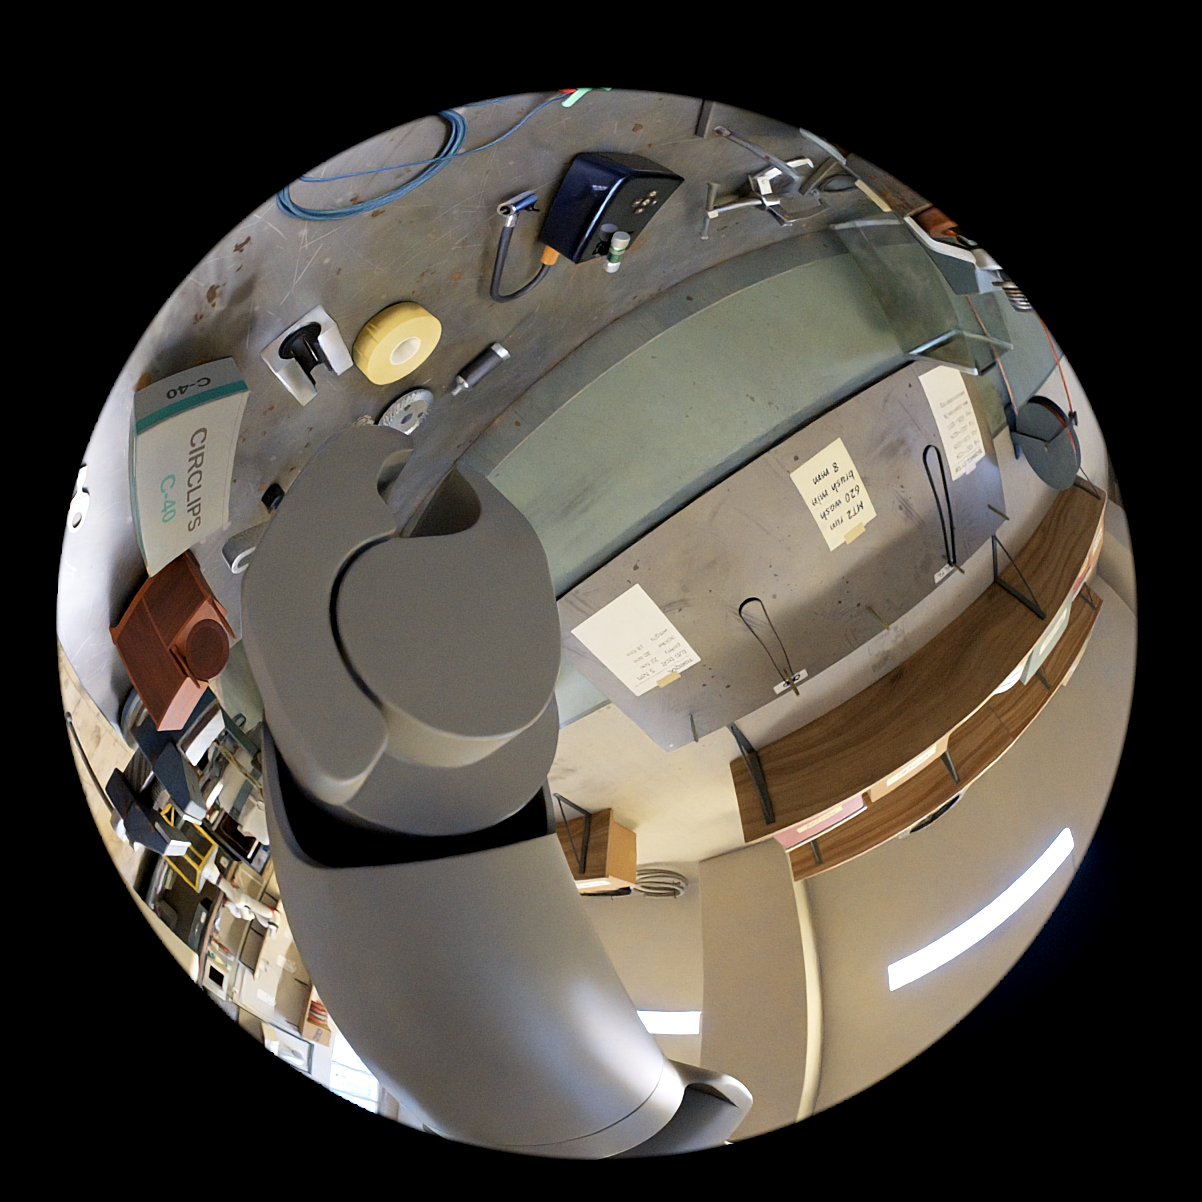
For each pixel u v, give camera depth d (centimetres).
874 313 30.8
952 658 59.4
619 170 5.5
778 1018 49.7
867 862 109.5
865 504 53.9
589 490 61.8
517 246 13.7
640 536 65.7
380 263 8.0
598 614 73.7
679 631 74.2
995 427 31.7
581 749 100.7
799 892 106.8
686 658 77.7
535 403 50.9
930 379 33.7
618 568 67.9
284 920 125.2
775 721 89.0
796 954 74.7
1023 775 53.9
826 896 111.7
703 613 71.4
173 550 7.1
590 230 11.4
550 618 7.6
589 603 72.6
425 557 5.7
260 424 11.5
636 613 72.8
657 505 62.1
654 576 68.1
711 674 79.7
